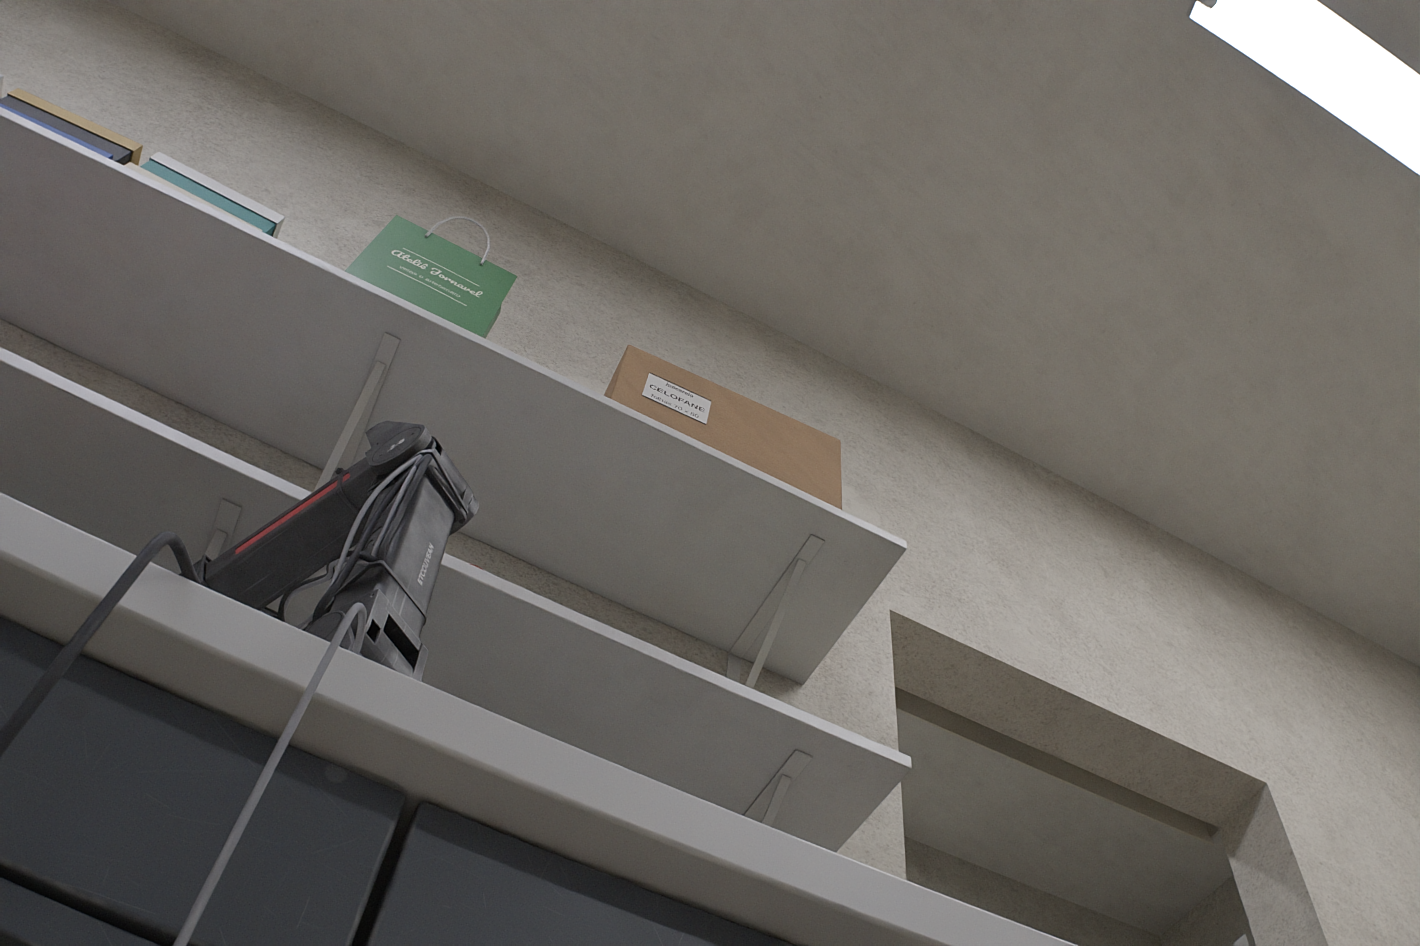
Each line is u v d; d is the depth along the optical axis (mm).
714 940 563
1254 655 2696
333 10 2462
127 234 1475
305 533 1005
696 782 1363
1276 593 3074
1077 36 2387
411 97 2556
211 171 2127
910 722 3436
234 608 536
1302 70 2319
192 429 1584
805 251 2688
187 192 1554
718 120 2541
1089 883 3773
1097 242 2623
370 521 848
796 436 1762
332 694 527
